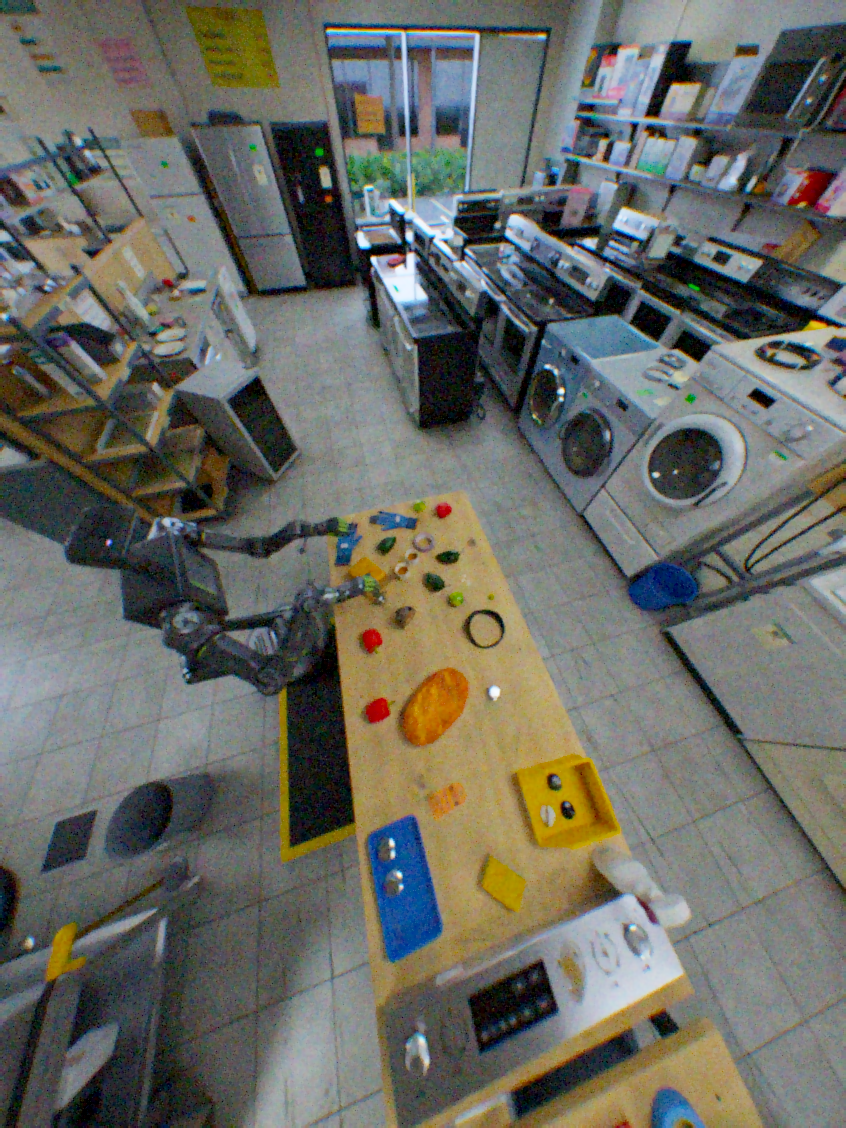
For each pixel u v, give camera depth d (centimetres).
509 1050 61.7
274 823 147.7
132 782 156.8
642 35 359.6
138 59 360.8
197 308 269.3
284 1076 109.9
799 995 119.1
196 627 82.8
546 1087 94.4
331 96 416.3
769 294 257.2
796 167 271.4
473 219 417.3
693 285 293.6
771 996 119.0
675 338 289.5
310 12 364.0
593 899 75.4
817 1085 108.4
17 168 192.1
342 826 146.8
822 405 107.6
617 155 384.6
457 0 383.2
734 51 291.2
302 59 388.4
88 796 153.8
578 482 240.8
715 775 157.1
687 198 354.5
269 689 84.0
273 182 418.5
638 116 349.9
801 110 238.4
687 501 155.5
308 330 447.1
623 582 218.2
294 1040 114.1
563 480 259.6
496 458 291.4
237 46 370.0
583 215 412.9
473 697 101.7
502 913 75.1
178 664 188.8
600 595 212.7
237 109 405.5
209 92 390.2
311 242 479.7
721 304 268.1
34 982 110.9
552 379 237.2
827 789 130.6
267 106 409.6
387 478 277.4
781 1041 113.4
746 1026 115.2
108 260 243.9
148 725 170.8
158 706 176.0
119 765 160.8
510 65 437.0
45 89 360.9
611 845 80.7
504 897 74.3
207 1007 118.3
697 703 175.3
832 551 124.1
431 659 108.5
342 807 150.6
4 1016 76.9
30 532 245.7
